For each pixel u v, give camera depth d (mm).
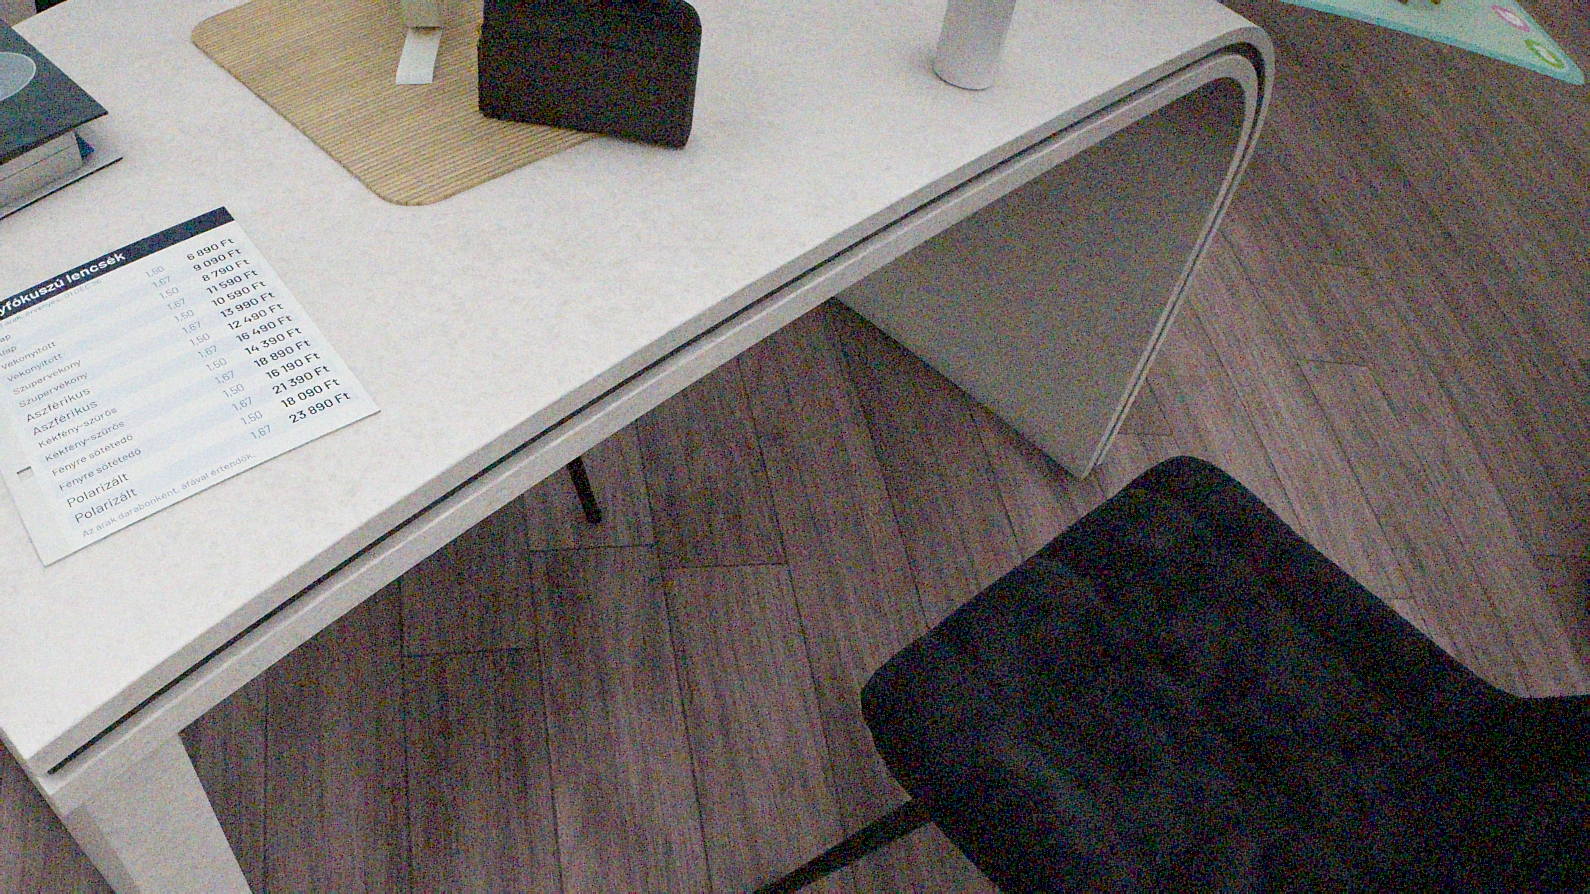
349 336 658
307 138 740
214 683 610
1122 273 1327
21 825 1361
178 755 639
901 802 1385
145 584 586
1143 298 1327
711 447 1600
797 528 1545
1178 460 1015
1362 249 1882
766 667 1457
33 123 691
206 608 580
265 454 618
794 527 1546
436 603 1489
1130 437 1635
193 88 770
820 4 829
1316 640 944
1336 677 928
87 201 716
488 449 630
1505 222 1985
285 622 618
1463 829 841
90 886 1331
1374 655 928
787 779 1395
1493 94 2248
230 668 611
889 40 809
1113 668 927
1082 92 794
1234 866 861
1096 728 898
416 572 1508
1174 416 1658
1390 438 1670
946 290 1562
